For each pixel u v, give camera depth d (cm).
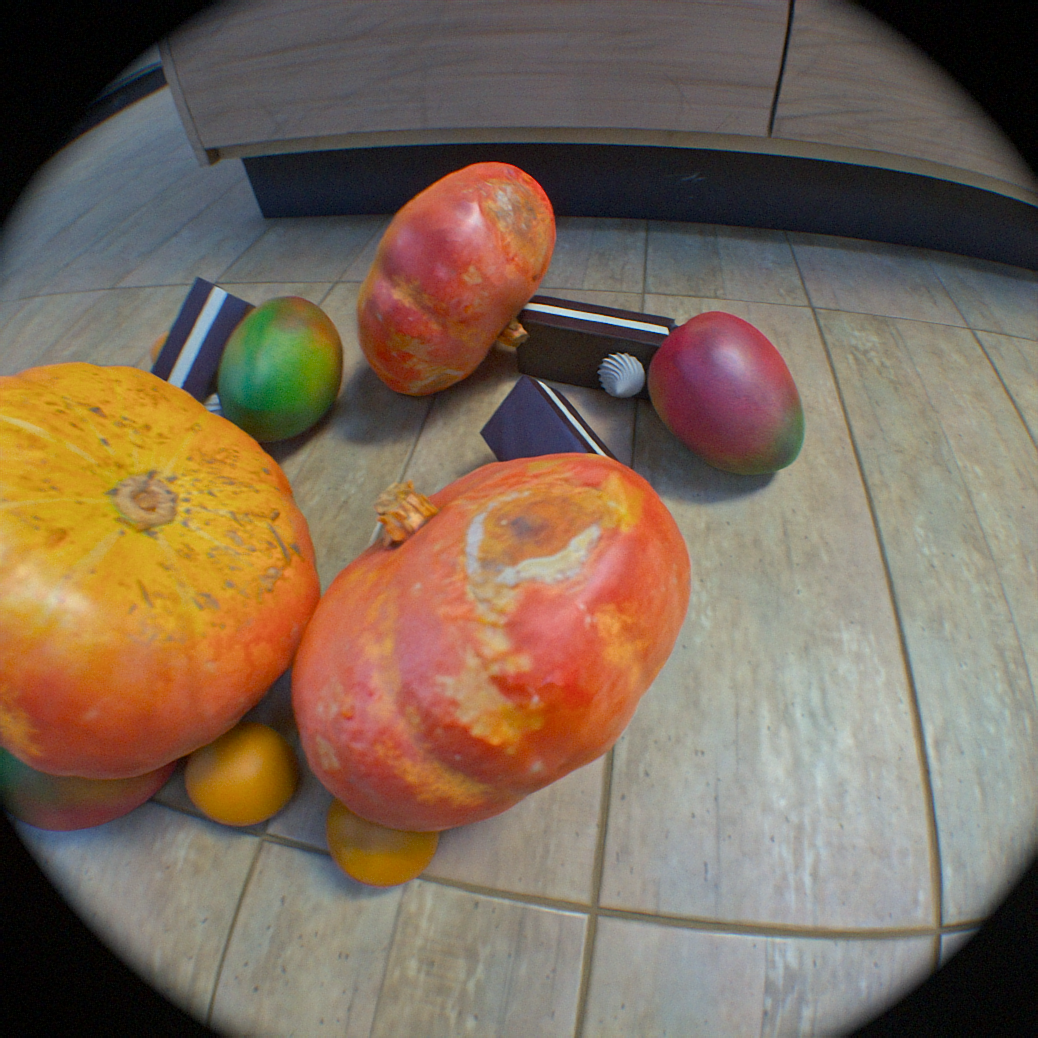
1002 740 25.3
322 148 56.9
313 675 17.0
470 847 24.2
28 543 14.2
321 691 16.5
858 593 31.3
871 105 42.9
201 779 21.9
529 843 24.3
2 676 13.1
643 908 22.3
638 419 41.2
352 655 16.2
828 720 26.9
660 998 20.1
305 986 20.6
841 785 24.9
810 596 31.4
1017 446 38.0
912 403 41.2
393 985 20.7
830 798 24.6
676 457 38.6
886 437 39.0
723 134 49.8
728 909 22.0
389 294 32.8
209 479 20.9
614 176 58.8
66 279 65.0
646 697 28.3
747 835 23.9
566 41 44.0
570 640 14.3
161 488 19.2
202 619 17.4
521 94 48.4
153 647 15.7
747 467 33.6
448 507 19.2
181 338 36.2
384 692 15.2
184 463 20.4
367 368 46.7
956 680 27.5
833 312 49.3
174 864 23.7
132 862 23.6
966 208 52.5
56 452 16.1
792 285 52.5
